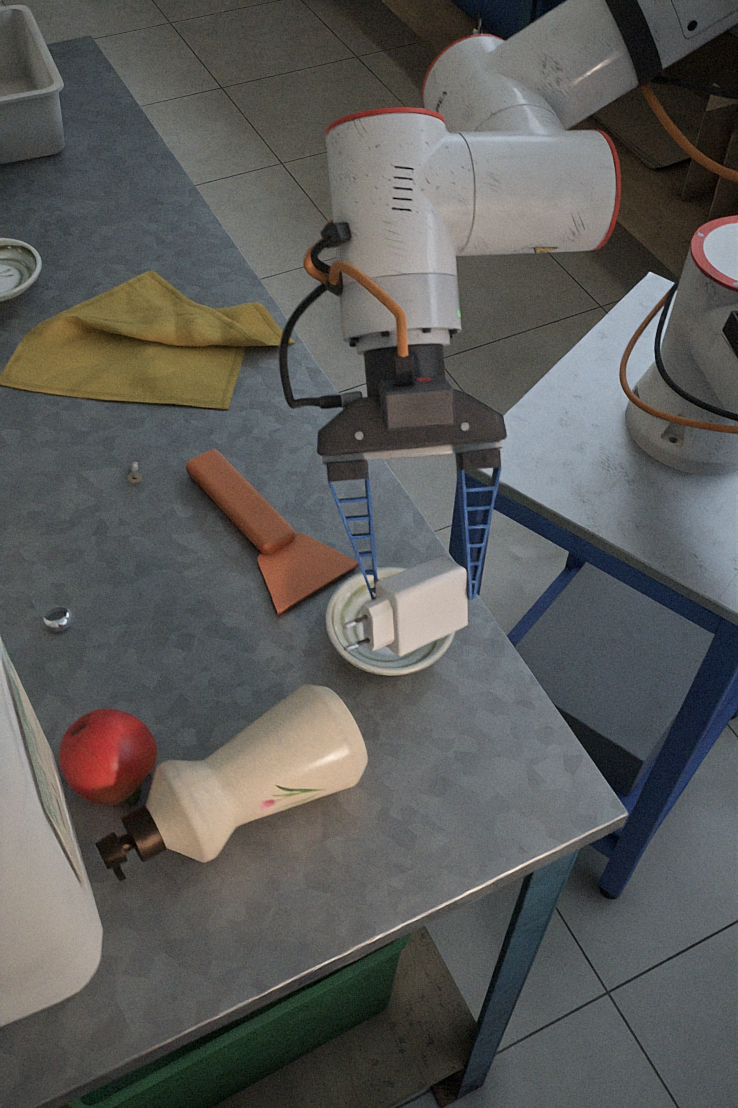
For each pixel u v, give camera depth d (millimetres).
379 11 3150
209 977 654
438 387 642
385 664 783
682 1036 1396
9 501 889
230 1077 1128
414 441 711
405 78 2911
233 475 890
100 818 717
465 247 715
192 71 2917
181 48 2995
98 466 915
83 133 1240
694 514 1053
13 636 806
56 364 993
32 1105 609
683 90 2471
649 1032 1398
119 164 1201
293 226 2484
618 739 1381
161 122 2754
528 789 735
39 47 1201
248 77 2902
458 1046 1233
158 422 949
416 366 697
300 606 828
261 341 996
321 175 2615
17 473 909
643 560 1016
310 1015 1103
